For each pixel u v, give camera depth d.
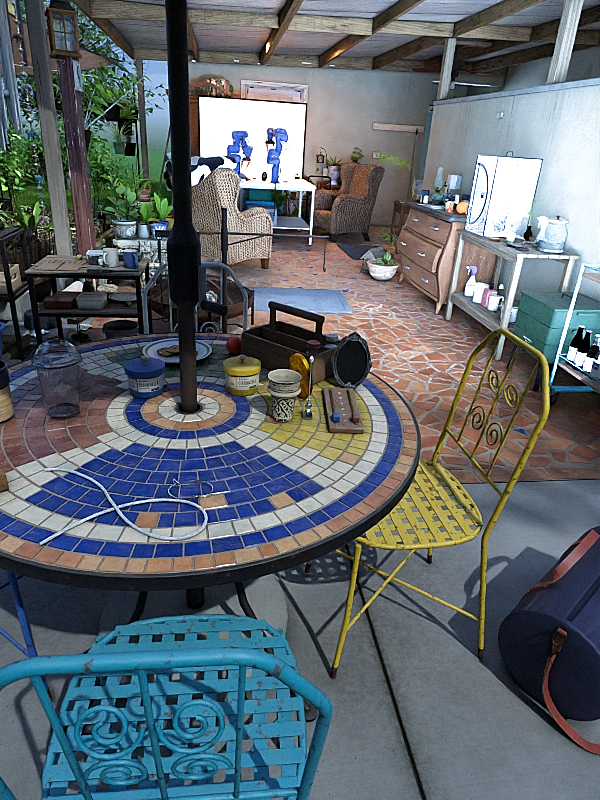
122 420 1.223
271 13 5.382
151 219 4.782
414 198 9.545
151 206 4.821
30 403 1.270
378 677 1.497
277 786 0.818
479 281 4.664
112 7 5.326
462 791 1.244
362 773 1.267
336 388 1.416
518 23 5.500
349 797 1.219
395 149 9.154
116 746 0.857
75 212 4.215
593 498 2.345
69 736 0.867
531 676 1.440
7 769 1.229
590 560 1.560
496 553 1.987
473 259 4.567
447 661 1.557
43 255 4.263
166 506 0.954
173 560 0.837
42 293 4.555
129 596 1.581
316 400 1.377
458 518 1.437
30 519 0.901
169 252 1.121
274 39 6.068
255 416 1.279
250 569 0.838
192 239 1.113
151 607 1.544
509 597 1.795
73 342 3.166
